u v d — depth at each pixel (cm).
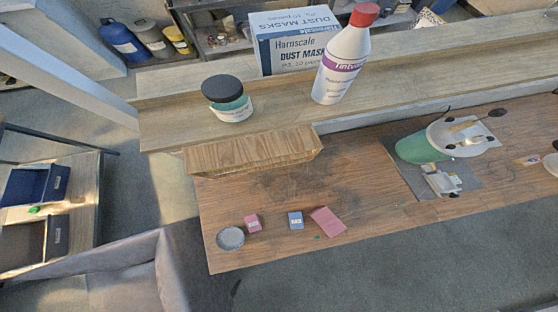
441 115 86.3
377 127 85.9
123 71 215.3
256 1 161.9
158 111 42.3
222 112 34.3
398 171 77.2
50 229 122.1
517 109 88.5
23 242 127.4
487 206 71.1
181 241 89.8
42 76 27.4
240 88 31.0
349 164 78.9
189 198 159.9
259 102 42.8
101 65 195.8
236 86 31.2
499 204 71.3
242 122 40.7
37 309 130.6
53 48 168.4
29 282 91.8
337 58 28.3
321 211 66.5
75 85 30.5
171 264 79.7
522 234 144.3
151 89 45.0
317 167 78.6
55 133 188.7
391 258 139.4
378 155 80.3
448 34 51.0
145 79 46.3
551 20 52.7
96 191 144.3
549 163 75.5
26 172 144.8
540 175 75.5
